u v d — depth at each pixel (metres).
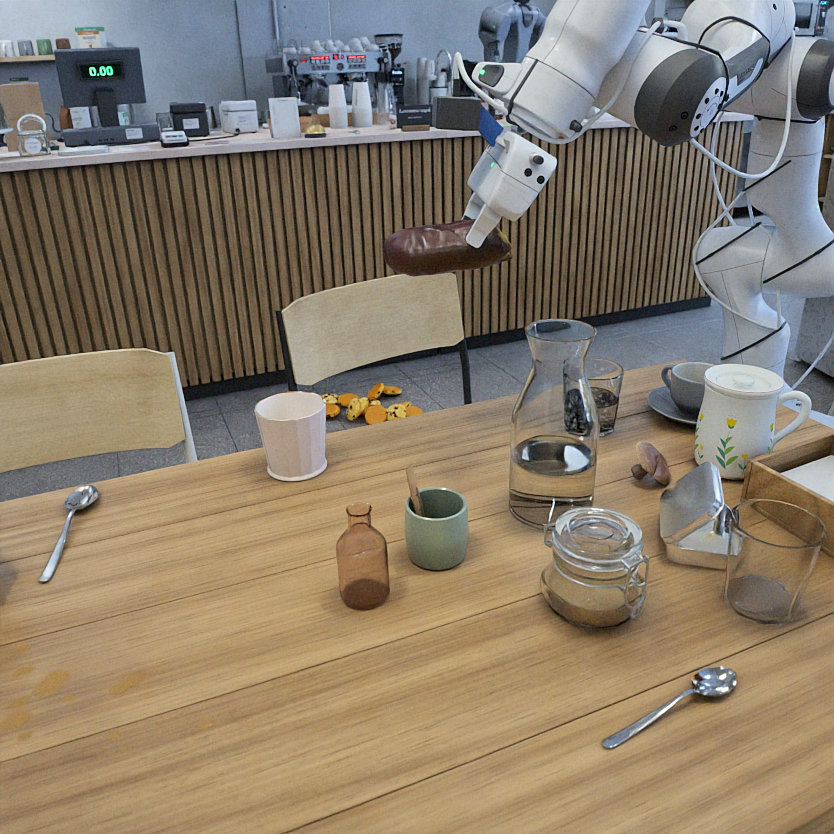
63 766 0.528
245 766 0.526
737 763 0.513
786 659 0.603
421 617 0.667
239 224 2.734
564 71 0.723
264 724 0.560
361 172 2.840
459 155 2.971
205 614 0.679
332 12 4.866
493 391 2.960
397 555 0.754
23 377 1.102
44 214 2.462
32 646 0.644
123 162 2.516
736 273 1.251
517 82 0.750
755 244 1.227
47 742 0.548
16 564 0.756
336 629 0.656
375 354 1.492
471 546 0.764
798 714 0.550
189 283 2.745
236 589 0.711
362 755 0.532
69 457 1.148
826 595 0.673
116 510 0.848
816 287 1.193
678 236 3.592
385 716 0.564
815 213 1.167
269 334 2.948
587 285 3.477
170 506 0.853
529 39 4.025
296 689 0.592
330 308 1.414
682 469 0.894
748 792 0.492
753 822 0.472
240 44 4.724
